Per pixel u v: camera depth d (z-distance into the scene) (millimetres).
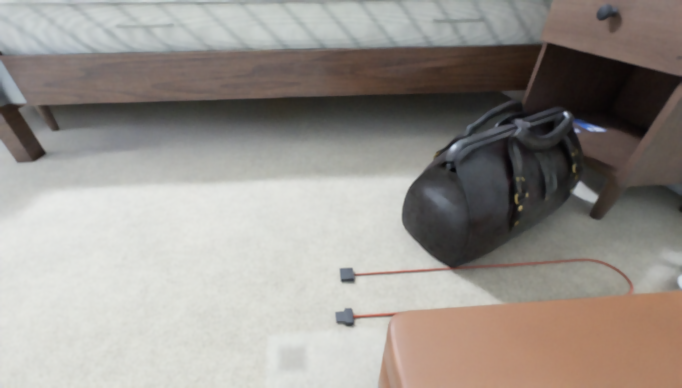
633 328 376
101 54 947
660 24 602
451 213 625
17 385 488
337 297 620
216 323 575
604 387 322
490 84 1099
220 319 582
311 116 1449
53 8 908
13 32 937
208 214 844
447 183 640
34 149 1100
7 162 1096
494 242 652
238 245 744
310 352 529
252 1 925
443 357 349
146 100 1040
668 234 766
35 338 553
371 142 1212
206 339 549
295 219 824
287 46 1012
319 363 514
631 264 687
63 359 522
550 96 1019
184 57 970
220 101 1639
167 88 1022
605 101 1046
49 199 907
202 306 605
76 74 975
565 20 825
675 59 580
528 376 332
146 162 1090
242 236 770
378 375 497
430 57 1028
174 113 1494
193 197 911
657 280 650
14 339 552
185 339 549
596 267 680
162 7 925
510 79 1094
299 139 1240
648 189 930
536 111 1048
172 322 577
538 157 640
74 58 947
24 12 909
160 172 1032
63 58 945
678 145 660
